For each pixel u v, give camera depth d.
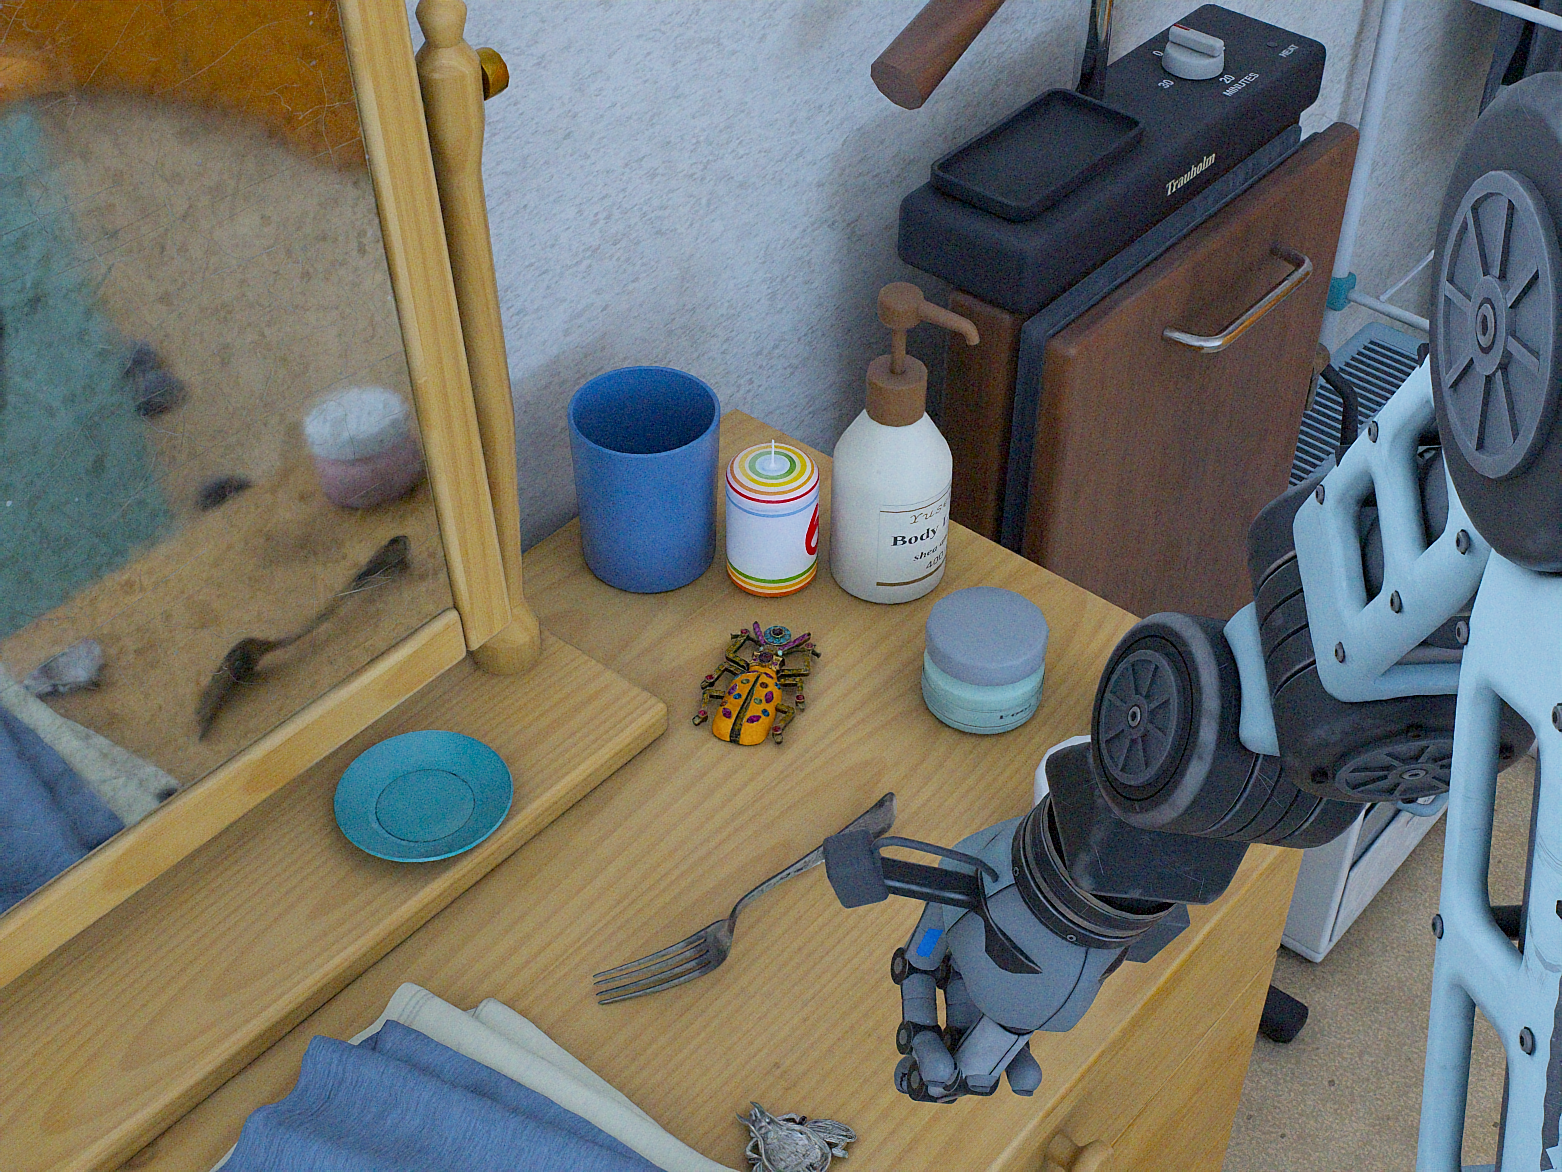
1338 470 0.580
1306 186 1.475
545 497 1.299
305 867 1.052
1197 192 1.456
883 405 1.160
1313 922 2.064
